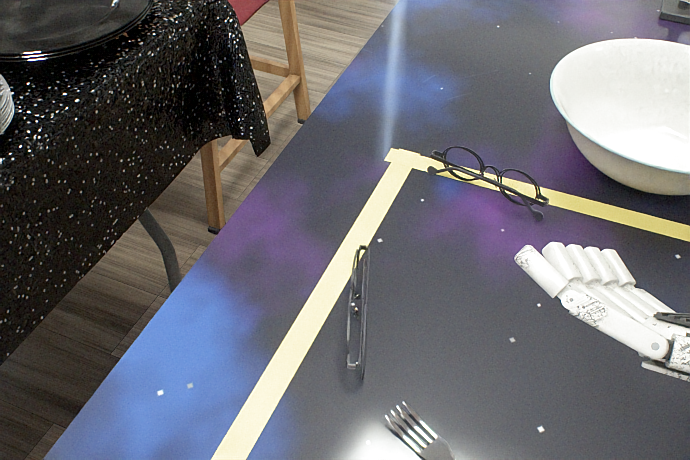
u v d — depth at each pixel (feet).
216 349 2.226
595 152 2.645
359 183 2.786
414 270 2.474
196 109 4.160
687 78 3.019
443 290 2.414
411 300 2.381
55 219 3.267
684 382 2.179
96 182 3.466
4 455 4.672
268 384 2.141
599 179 2.834
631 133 3.033
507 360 2.221
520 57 3.454
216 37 4.065
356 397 2.117
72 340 5.321
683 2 3.722
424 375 2.176
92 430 2.023
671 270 2.501
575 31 3.638
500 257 2.527
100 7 3.677
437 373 2.182
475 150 2.945
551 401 2.122
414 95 3.211
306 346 2.240
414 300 2.381
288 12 6.351
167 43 3.670
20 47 3.310
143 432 2.022
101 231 3.612
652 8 3.826
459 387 2.149
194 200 6.415
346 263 2.489
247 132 4.209
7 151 2.931
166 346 2.229
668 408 2.114
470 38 3.567
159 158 3.905
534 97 3.221
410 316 2.333
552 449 2.014
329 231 2.598
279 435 2.025
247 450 1.990
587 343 2.273
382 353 2.229
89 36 3.390
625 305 1.524
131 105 3.542
